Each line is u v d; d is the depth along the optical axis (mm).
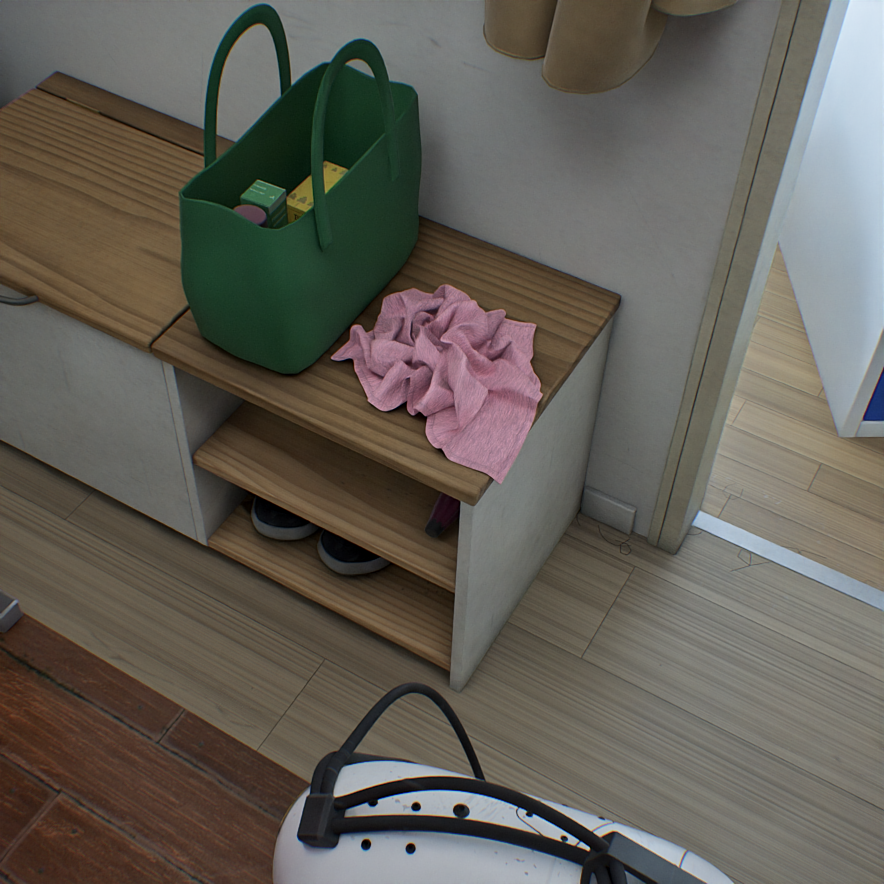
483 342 1560
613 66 1266
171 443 1737
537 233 1672
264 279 1404
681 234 1551
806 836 1665
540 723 1760
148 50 1827
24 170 1796
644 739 1749
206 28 1737
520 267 1692
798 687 1810
